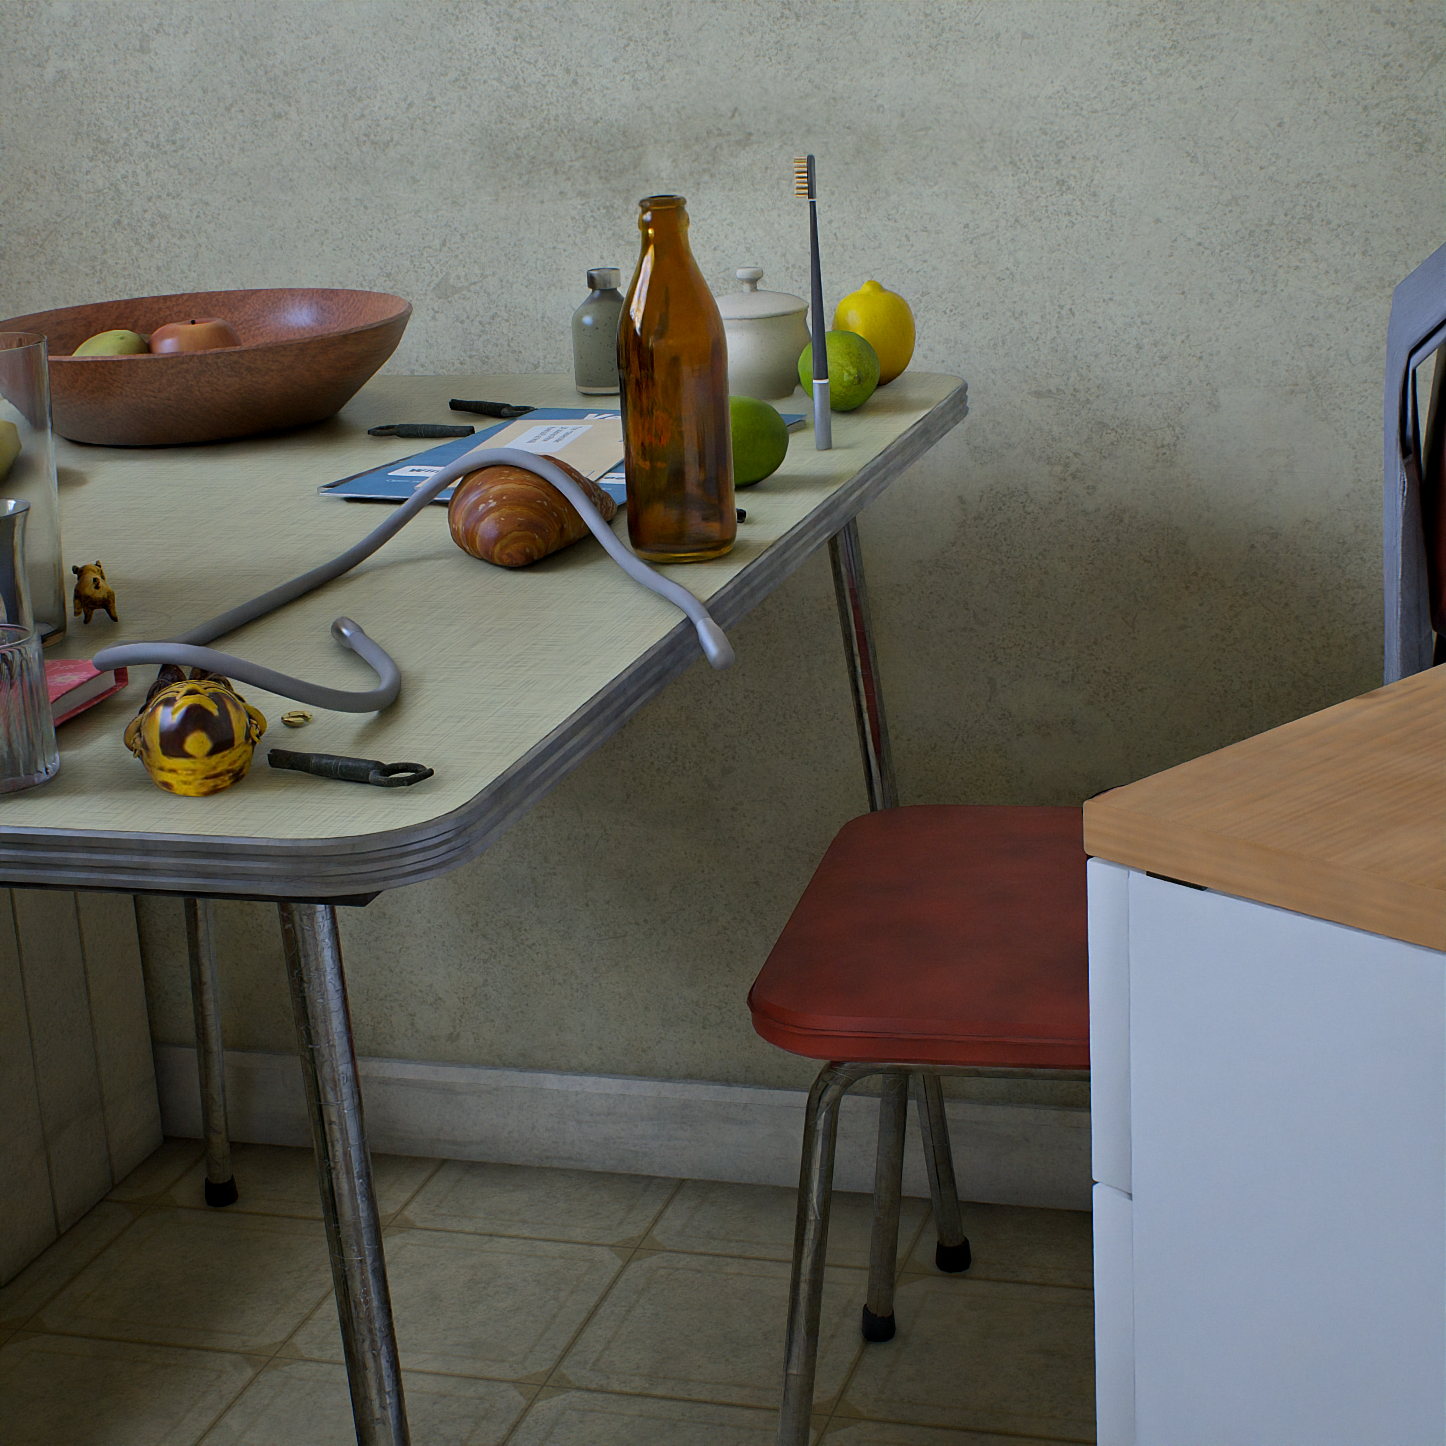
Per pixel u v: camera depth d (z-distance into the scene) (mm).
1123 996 973
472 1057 2521
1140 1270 996
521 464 1567
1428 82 2041
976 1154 2386
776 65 2177
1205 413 2159
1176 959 948
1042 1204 2382
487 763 1196
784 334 2003
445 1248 2372
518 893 2458
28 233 2407
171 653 1231
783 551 1589
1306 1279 939
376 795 1161
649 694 1359
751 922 2400
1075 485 2206
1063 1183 2370
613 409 2024
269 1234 2416
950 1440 2034
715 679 2343
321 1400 2139
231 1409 2134
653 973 2442
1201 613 2206
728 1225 2384
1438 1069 877
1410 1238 901
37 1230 2393
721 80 2193
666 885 2413
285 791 1174
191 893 1213
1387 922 878
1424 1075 881
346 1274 1237
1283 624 2190
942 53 2137
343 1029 1221
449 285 2309
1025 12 2110
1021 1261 2292
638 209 2243
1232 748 1009
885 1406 2084
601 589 1491
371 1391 1247
